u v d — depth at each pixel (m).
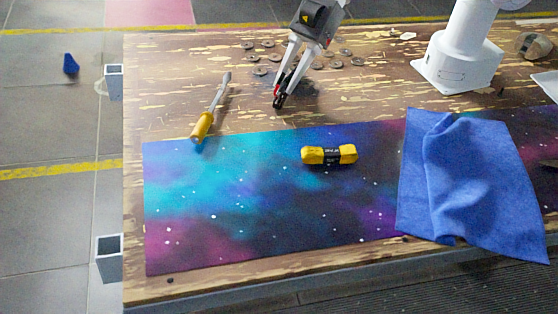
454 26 0.913
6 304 1.343
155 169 0.720
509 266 0.669
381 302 0.605
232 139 0.789
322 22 0.818
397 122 0.869
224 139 0.786
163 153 0.748
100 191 1.677
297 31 0.838
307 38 0.846
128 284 0.577
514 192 0.760
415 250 0.659
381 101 0.915
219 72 0.933
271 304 0.587
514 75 1.036
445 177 0.762
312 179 0.738
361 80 0.963
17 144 1.806
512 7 0.770
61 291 1.387
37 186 1.665
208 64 0.949
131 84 0.874
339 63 0.996
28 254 1.465
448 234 0.660
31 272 1.423
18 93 2.028
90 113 1.980
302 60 0.843
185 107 0.840
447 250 0.678
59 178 1.702
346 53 1.030
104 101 2.047
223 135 0.794
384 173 0.765
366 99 0.915
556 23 1.254
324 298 0.601
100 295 1.389
